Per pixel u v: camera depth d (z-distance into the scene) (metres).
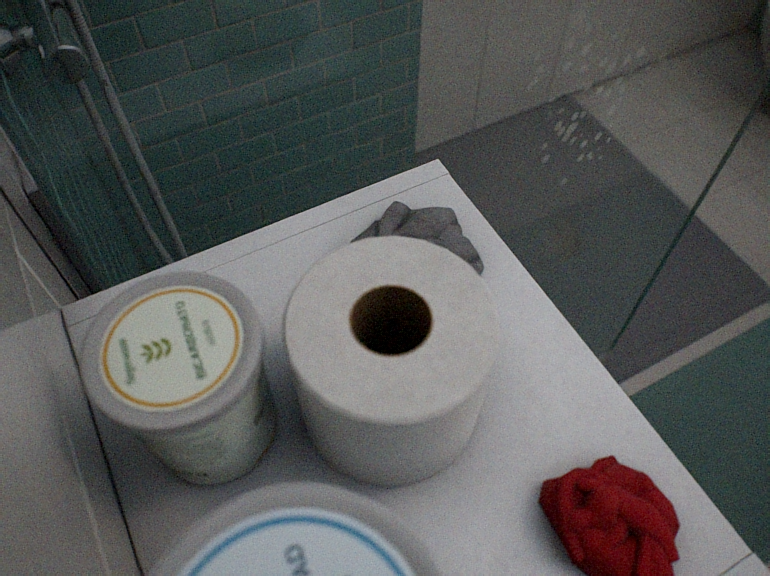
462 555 0.355
